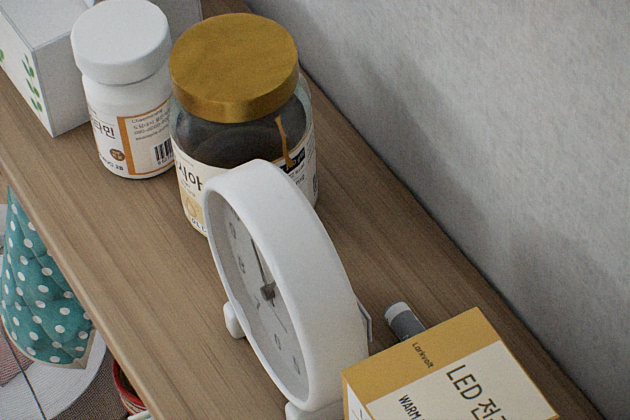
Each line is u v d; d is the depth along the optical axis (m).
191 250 0.862
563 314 0.773
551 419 0.633
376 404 0.644
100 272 0.855
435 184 0.852
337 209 0.876
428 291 0.833
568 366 0.795
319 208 0.877
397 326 0.805
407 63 0.813
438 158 0.832
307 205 0.701
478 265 0.847
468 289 0.833
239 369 0.807
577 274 0.738
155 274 0.852
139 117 0.857
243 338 0.820
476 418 0.636
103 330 0.832
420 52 0.791
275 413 0.787
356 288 0.838
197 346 0.818
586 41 0.633
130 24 0.841
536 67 0.683
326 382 0.707
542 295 0.786
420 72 0.803
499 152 0.758
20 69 0.920
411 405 0.642
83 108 0.924
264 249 0.688
